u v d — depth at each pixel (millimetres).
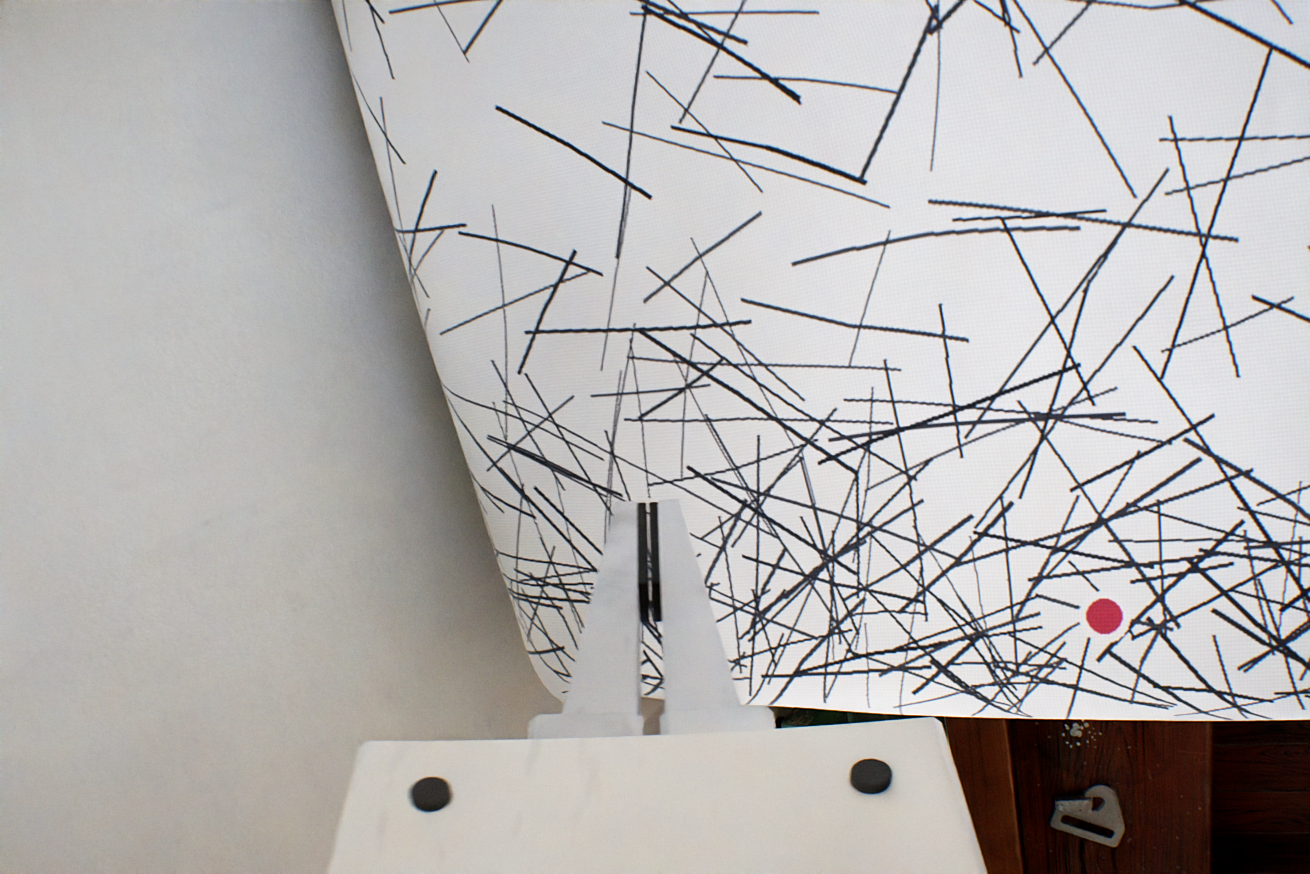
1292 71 247
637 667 198
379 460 528
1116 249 298
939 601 375
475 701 569
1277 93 252
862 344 356
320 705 489
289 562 481
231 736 448
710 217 369
